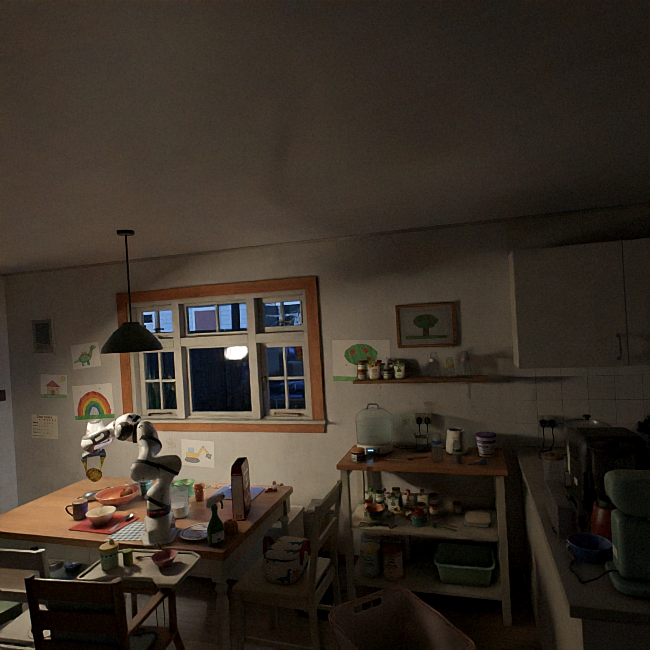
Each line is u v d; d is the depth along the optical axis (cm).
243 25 97.8
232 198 226.8
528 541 288.8
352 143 165.6
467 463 284.1
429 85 127.4
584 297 269.2
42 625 168.2
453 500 320.0
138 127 143.2
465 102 138.8
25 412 433.2
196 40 101.9
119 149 159.3
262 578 252.6
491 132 162.8
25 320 430.8
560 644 183.2
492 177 216.3
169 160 172.1
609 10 99.6
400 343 331.6
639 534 144.1
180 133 149.2
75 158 165.1
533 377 307.8
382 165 190.9
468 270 318.8
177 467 247.1
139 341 274.2
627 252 262.5
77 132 144.2
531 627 269.3
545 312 275.2
